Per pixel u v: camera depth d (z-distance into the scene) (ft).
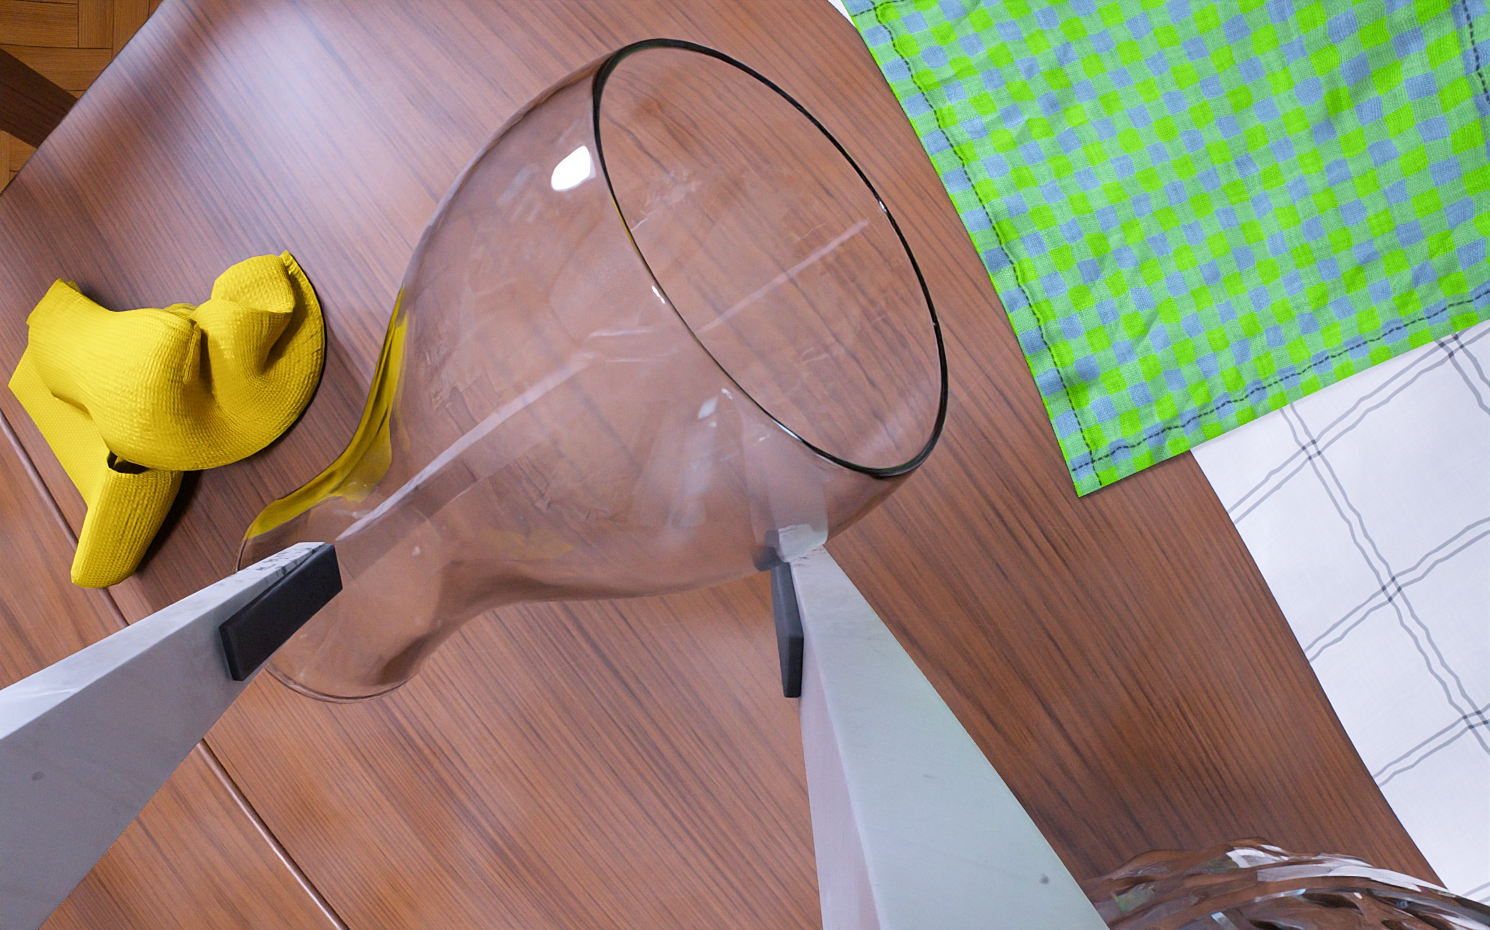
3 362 0.977
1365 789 0.823
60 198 0.932
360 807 0.984
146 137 0.905
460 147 0.860
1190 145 0.751
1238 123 0.740
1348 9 0.712
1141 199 0.768
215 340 0.804
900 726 0.198
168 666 0.266
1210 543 0.815
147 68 0.892
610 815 0.942
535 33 0.831
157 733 0.258
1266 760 0.836
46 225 0.940
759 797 0.918
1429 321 0.741
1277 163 0.740
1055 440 0.826
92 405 0.790
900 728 0.197
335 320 0.905
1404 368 0.754
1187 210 0.762
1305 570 0.800
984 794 0.165
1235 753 0.840
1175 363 0.789
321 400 0.920
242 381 0.830
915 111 0.789
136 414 0.774
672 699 0.915
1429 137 0.718
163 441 0.798
